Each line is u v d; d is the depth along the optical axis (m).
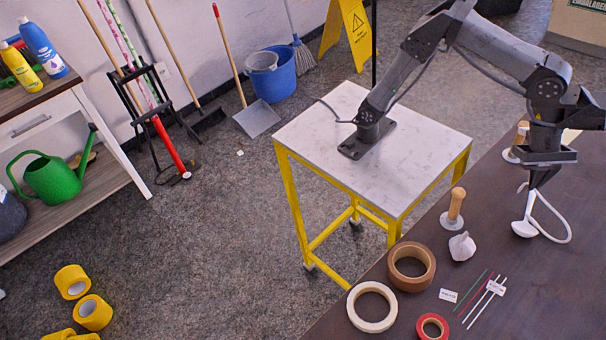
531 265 0.845
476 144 2.239
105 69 2.234
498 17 3.097
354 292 0.838
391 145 1.105
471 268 0.858
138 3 2.180
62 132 2.242
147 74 2.277
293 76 2.712
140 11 2.208
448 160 1.042
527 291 0.809
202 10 2.459
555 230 0.892
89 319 1.716
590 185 0.959
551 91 0.721
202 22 2.499
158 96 2.393
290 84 2.712
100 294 1.906
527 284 0.818
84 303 1.778
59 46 2.020
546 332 0.752
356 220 1.889
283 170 1.292
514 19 3.049
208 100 2.814
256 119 2.636
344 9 2.604
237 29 2.701
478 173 1.028
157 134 2.665
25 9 1.846
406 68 0.873
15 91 1.654
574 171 0.992
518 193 0.971
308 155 1.121
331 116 1.220
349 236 1.945
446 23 0.737
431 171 1.025
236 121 2.552
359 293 0.844
